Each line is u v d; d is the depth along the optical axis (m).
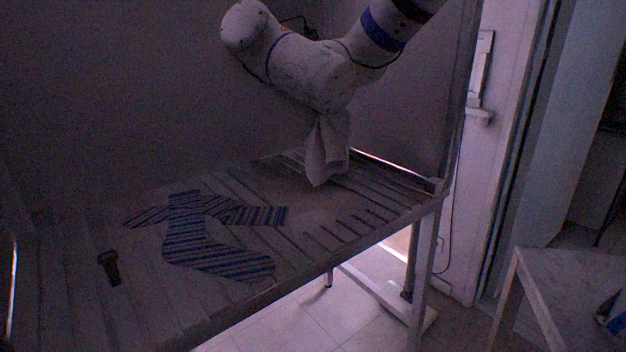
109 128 0.890
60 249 0.760
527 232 1.545
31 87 0.767
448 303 1.560
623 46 1.511
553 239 1.966
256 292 0.632
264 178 1.062
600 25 1.232
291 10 1.097
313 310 1.545
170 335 0.545
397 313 1.270
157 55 0.902
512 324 0.782
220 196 0.956
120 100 0.884
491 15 1.108
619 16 1.341
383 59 0.625
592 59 1.305
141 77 0.896
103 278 0.671
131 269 0.692
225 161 1.132
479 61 1.148
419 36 0.918
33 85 0.768
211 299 0.613
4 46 0.718
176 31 0.911
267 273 0.665
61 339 0.544
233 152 1.140
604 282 0.564
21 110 0.770
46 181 0.844
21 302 0.619
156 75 0.917
